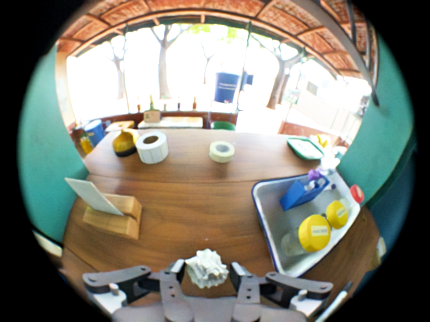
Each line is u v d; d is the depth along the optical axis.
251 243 0.122
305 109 6.571
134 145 0.230
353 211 0.123
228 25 1.318
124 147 0.209
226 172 0.229
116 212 0.097
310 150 0.327
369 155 0.134
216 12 0.863
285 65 3.621
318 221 0.085
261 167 0.251
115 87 6.724
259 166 0.253
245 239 0.128
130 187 0.165
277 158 0.285
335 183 0.209
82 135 1.427
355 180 0.182
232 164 0.249
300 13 0.492
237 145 0.311
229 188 0.198
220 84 1.333
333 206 0.098
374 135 0.111
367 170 0.138
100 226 0.074
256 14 0.871
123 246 0.086
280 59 3.596
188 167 0.227
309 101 6.055
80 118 1.227
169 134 0.319
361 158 0.166
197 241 0.121
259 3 0.609
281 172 0.243
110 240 0.083
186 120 1.803
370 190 0.113
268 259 0.101
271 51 3.584
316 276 0.055
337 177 0.207
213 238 0.127
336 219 0.081
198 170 0.224
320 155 0.311
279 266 0.074
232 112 1.984
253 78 1.573
